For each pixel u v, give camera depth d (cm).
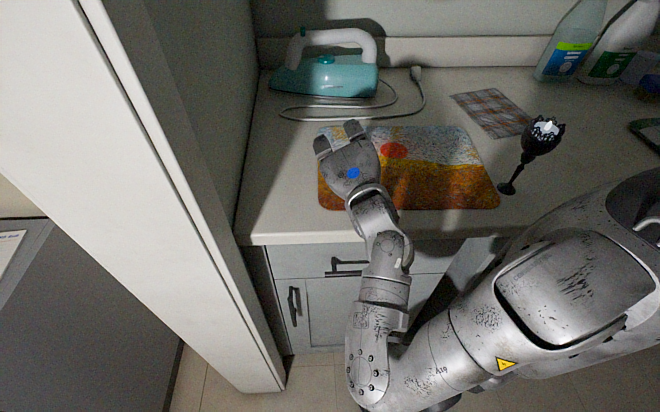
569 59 79.9
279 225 53.2
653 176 27.3
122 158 27.9
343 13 79.6
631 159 65.2
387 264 35.2
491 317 24.7
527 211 55.8
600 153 66.3
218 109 47.7
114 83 22.6
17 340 56.4
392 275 34.8
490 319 24.7
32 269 59.8
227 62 53.8
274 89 79.9
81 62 21.3
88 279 74.5
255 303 64.8
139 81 23.3
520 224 54.0
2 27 19.5
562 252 23.8
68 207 32.5
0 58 20.9
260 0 76.5
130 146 26.9
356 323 34.7
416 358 28.6
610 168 63.3
